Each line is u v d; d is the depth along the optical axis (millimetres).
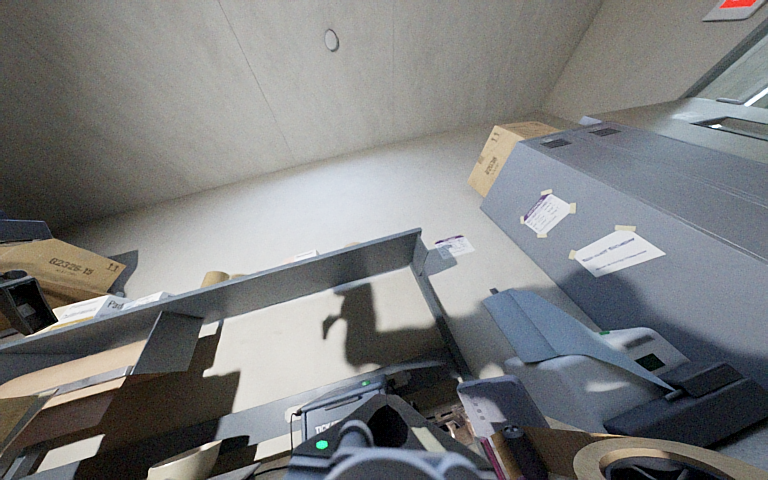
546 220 761
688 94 1169
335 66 1323
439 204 1226
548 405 428
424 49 1373
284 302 903
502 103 1890
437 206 1215
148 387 726
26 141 1173
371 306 840
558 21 1429
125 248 1350
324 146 1786
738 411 277
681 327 476
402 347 718
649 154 623
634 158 618
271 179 1748
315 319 831
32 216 1541
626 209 521
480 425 310
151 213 1640
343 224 1211
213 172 1691
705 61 1085
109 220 1665
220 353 781
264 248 1160
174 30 999
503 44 1468
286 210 1391
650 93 1315
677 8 1119
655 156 612
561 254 739
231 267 1092
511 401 285
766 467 221
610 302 618
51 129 1164
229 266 1099
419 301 827
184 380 728
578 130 792
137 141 1348
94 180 1466
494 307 534
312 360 725
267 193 1589
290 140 1656
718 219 426
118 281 1135
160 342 621
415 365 643
